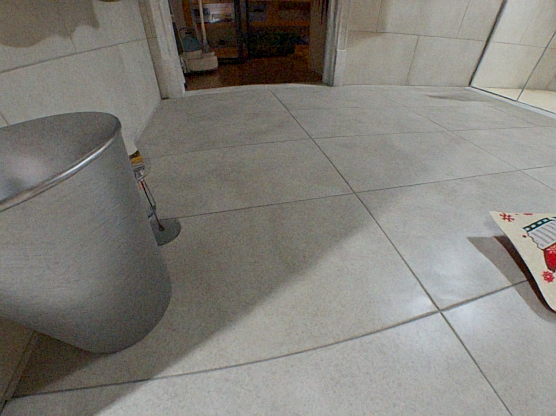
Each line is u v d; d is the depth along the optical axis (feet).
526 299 1.056
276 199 1.738
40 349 0.922
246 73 5.602
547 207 1.616
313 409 0.784
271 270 1.276
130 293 0.801
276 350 0.956
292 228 1.514
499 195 1.744
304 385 0.848
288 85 4.427
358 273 1.243
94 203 0.571
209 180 1.943
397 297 1.121
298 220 1.568
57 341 0.954
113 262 0.686
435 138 2.597
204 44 5.469
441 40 4.181
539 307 1.018
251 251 1.379
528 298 1.059
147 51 3.354
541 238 1.142
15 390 0.796
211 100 3.769
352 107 3.411
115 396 0.806
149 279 0.898
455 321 1.004
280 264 1.306
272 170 2.039
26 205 0.427
